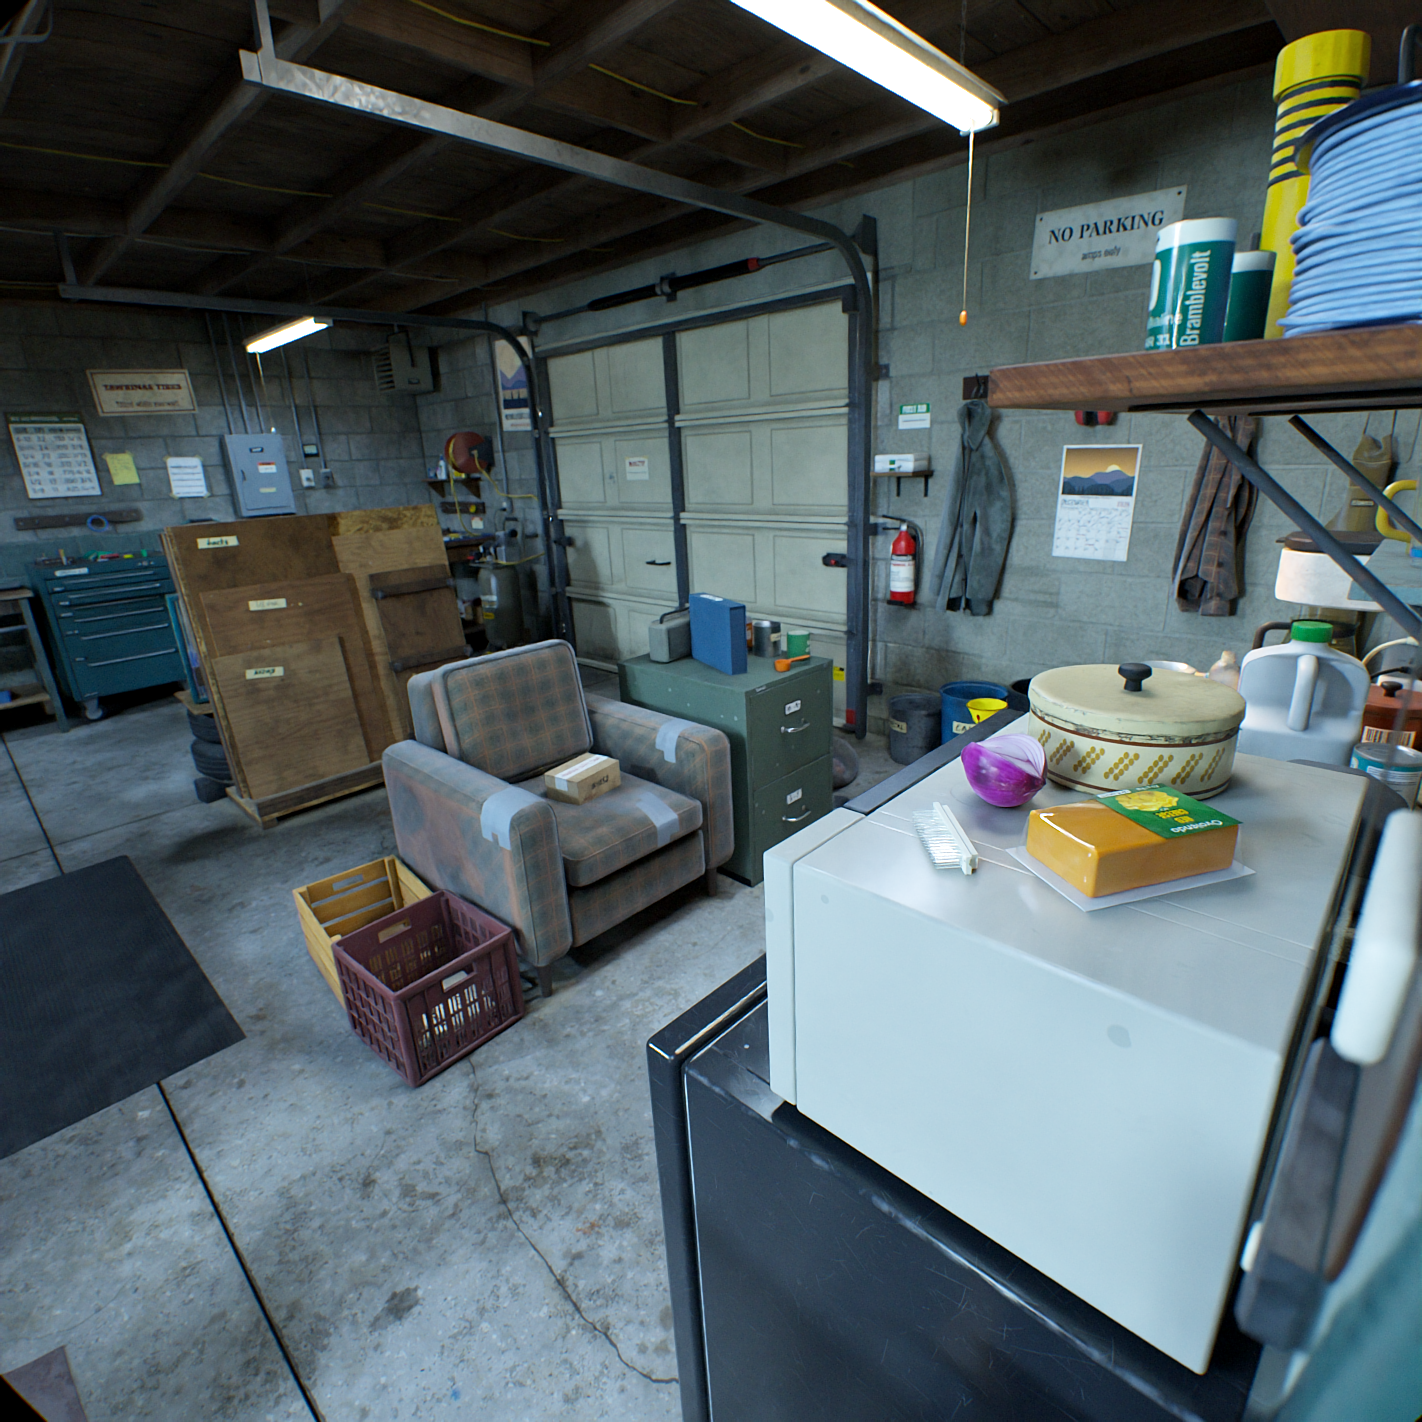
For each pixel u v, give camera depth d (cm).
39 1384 119.3
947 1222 59.2
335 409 581.0
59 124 258.3
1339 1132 18.6
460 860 212.1
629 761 255.9
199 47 219.0
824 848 62.4
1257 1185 46.1
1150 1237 47.2
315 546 347.5
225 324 515.5
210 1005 212.1
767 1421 83.3
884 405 343.2
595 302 441.9
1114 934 49.9
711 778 234.6
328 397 575.8
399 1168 160.4
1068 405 38.7
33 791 367.5
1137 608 293.3
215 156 297.0
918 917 53.3
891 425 343.9
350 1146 166.1
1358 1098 17.2
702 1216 81.1
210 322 513.5
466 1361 124.9
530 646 248.7
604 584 511.8
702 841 239.7
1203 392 32.0
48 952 239.1
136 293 347.0
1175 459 271.9
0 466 451.0
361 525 363.9
